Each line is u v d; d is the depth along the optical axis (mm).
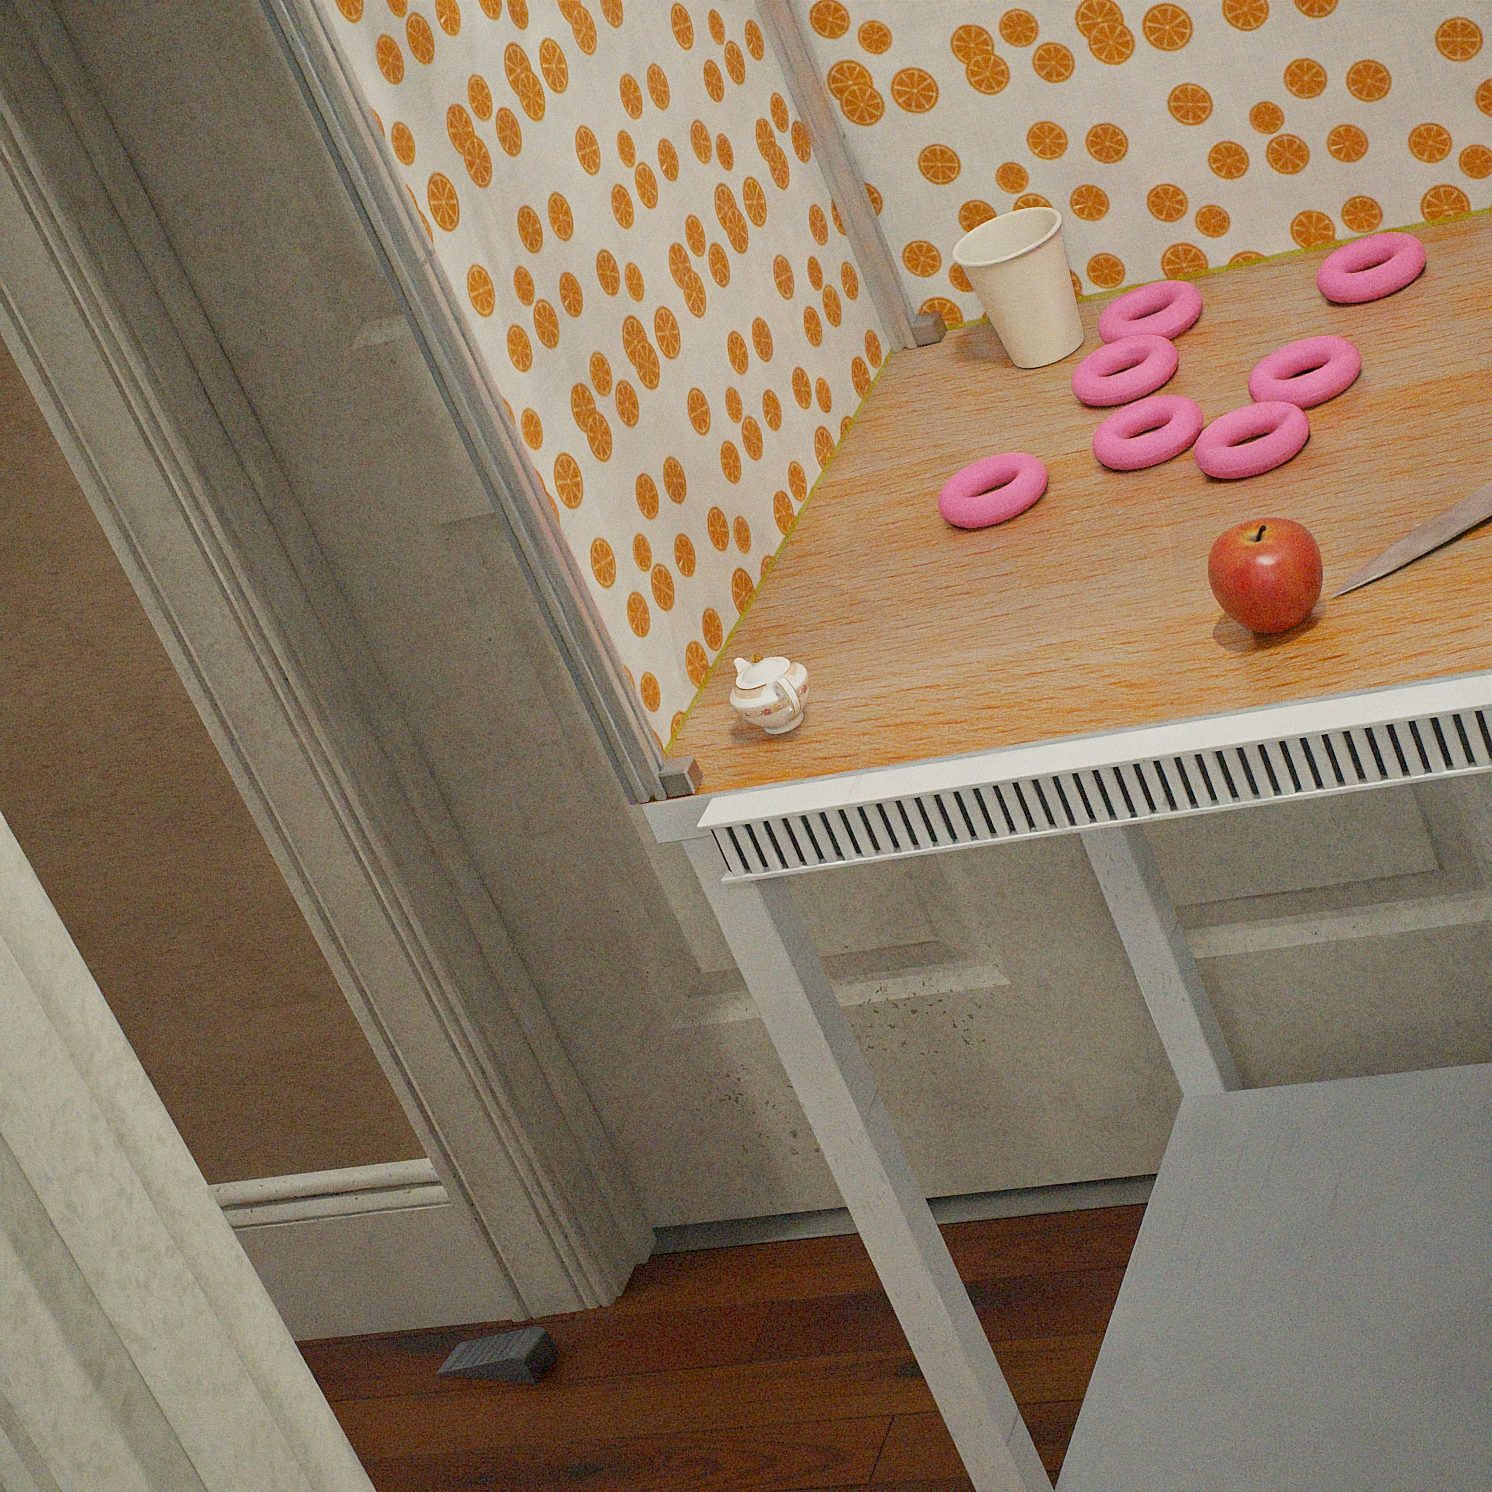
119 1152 1205
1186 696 2149
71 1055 1210
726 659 2412
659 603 2350
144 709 3249
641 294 2391
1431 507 2232
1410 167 2555
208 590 3133
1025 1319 3231
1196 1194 2899
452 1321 3545
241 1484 1238
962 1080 3321
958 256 2605
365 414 3104
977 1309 3267
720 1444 3241
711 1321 3398
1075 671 2224
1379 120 2543
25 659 3257
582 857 3305
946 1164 3382
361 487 3147
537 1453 3328
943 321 2729
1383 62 2519
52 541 3173
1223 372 2500
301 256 3034
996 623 2314
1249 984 3167
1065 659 2241
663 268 2425
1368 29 2509
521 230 2262
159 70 2974
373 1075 3418
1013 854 3163
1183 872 3124
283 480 3157
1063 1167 3343
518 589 3165
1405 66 2516
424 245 2119
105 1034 1227
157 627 3164
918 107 2642
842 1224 3450
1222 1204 2876
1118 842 2893
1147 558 2313
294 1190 3514
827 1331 3321
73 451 3085
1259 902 3122
